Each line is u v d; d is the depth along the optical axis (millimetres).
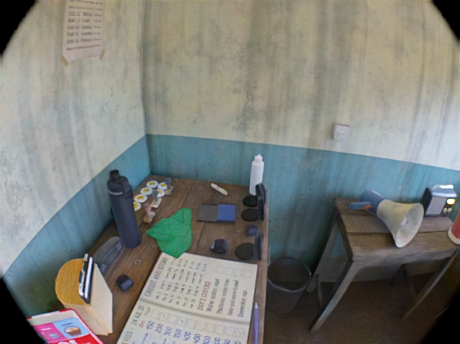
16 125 377
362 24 799
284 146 1097
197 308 548
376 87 913
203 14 877
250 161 1151
